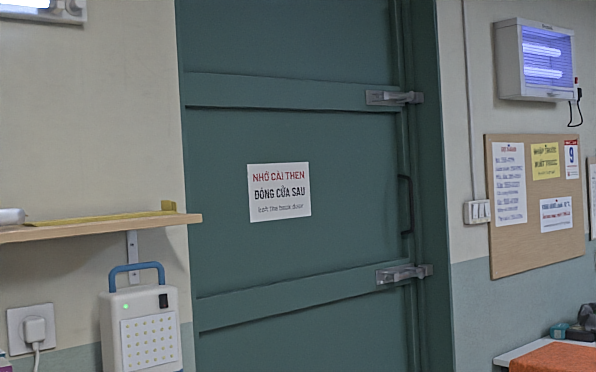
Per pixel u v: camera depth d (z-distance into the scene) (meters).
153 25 1.364
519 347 2.255
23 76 1.186
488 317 2.142
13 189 1.170
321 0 1.883
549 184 2.405
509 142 2.232
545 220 2.377
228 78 1.627
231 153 1.661
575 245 2.526
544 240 2.370
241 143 1.683
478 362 2.099
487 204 2.109
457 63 2.067
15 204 1.171
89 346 1.255
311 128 1.844
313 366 1.824
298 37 1.821
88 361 1.252
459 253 2.046
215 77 1.602
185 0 1.584
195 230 1.585
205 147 1.611
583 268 2.591
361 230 1.965
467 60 2.087
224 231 1.641
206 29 1.621
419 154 2.068
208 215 1.611
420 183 2.071
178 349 1.206
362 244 1.966
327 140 1.883
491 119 2.185
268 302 1.691
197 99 1.566
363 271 1.926
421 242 2.072
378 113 2.029
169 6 1.390
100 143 1.281
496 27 2.201
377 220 2.013
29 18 1.184
